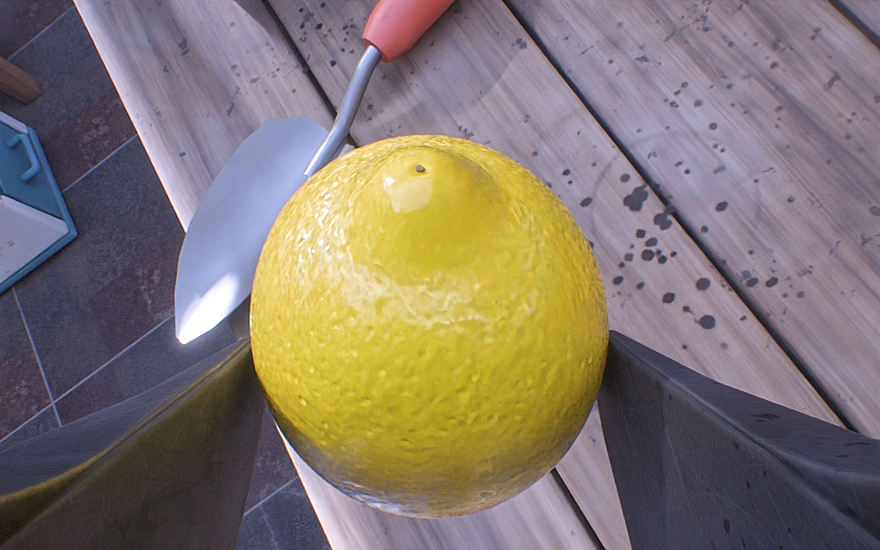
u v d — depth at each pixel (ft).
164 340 4.900
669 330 1.148
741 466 0.274
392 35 1.330
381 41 1.332
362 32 1.476
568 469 1.144
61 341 5.162
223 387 0.383
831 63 1.174
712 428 0.297
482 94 1.356
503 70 1.355
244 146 1.398
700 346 1.128
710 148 1.199
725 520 0.291
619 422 0.424
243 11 1.587
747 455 0.269
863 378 1.052
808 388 1.070
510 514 1.154
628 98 1.265
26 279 5.402
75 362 5.079
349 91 1.368
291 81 1.502
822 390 1.092
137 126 1.600
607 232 1.218
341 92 1.457
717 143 1.198
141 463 0.289
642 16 1.295
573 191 1.254
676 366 0.369
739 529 0.280
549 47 1.339
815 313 1.091
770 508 0.255
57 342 5.170
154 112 1.595
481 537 1.159
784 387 1.079
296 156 1.419
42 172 5.413
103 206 5.352
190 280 1.401
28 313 5.316
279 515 4.337
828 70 1.173
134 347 4.960
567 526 1.124
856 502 0.212
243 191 1.411
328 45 1.495
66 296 5.249
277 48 1.534
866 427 1.036
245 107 1.522
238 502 0.417
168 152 1.556
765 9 1.229
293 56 1.518
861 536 0.206
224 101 1.543
